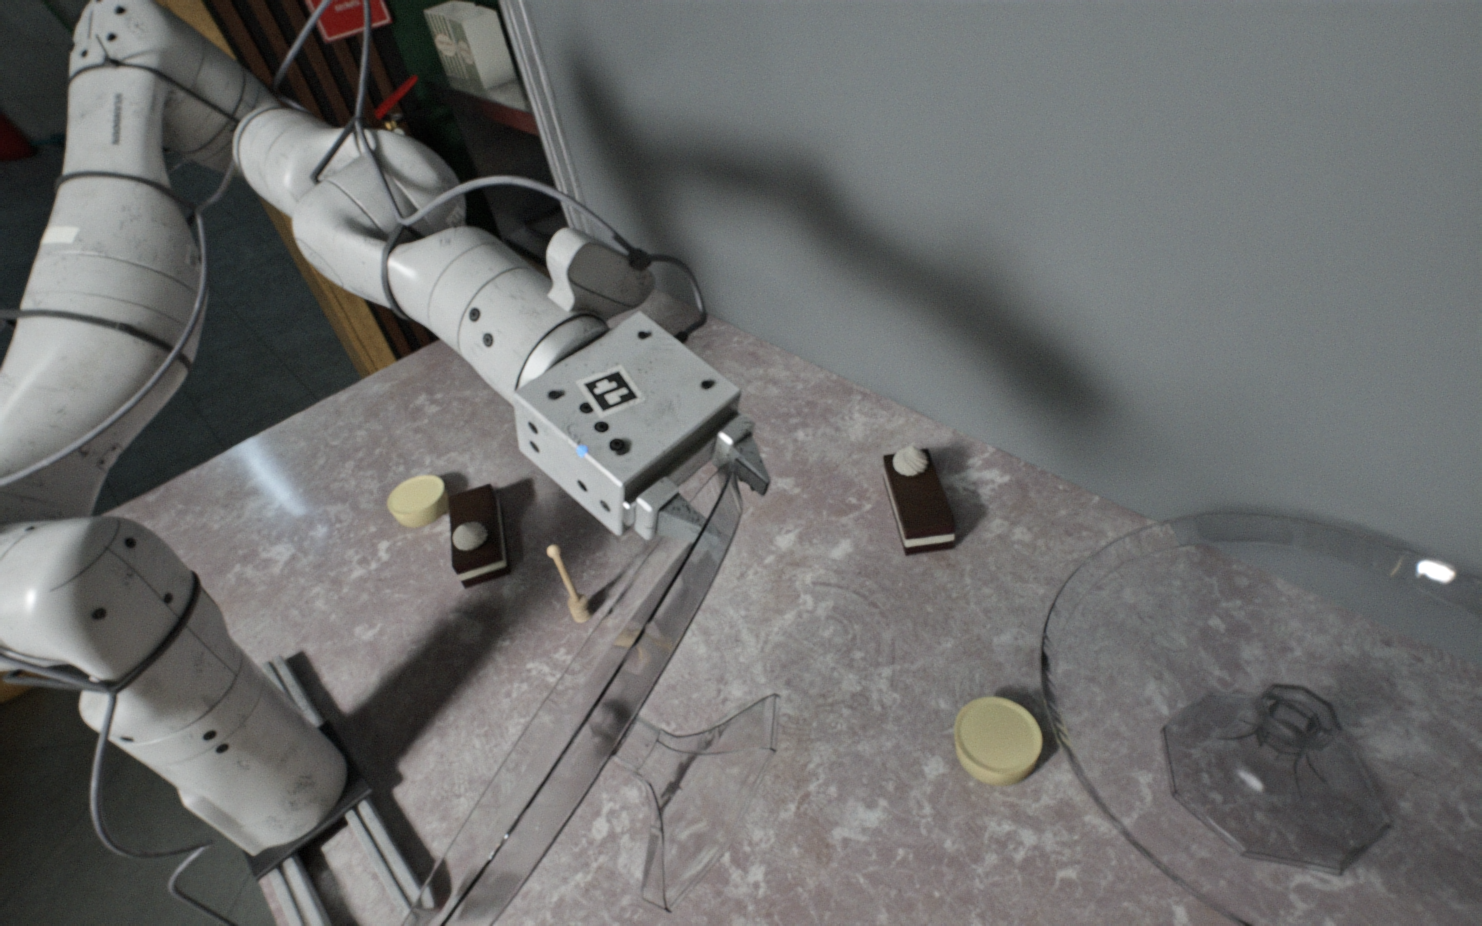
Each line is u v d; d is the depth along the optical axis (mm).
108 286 570
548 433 433
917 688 741
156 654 543
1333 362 629
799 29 835
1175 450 777
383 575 950
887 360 1013
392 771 759
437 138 1955
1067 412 848
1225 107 588
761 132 960
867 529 891
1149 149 642
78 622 500
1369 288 586
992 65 701
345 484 1087
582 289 454
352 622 903
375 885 683
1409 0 506
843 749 708
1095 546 830
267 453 1166
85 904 1504
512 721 779
